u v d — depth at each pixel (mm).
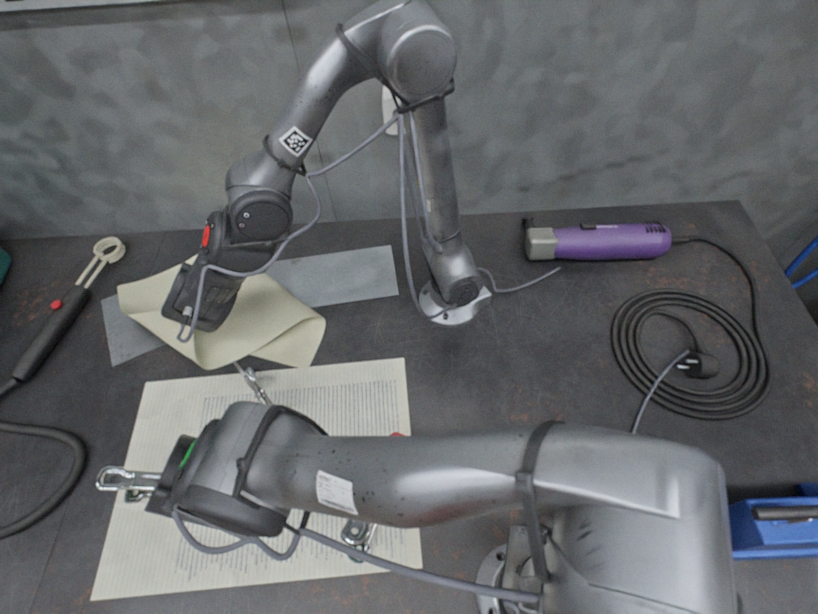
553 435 182
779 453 634
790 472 620
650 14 613
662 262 826
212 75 666
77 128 732
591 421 671
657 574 154
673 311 768
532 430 187
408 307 798
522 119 741
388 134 757
